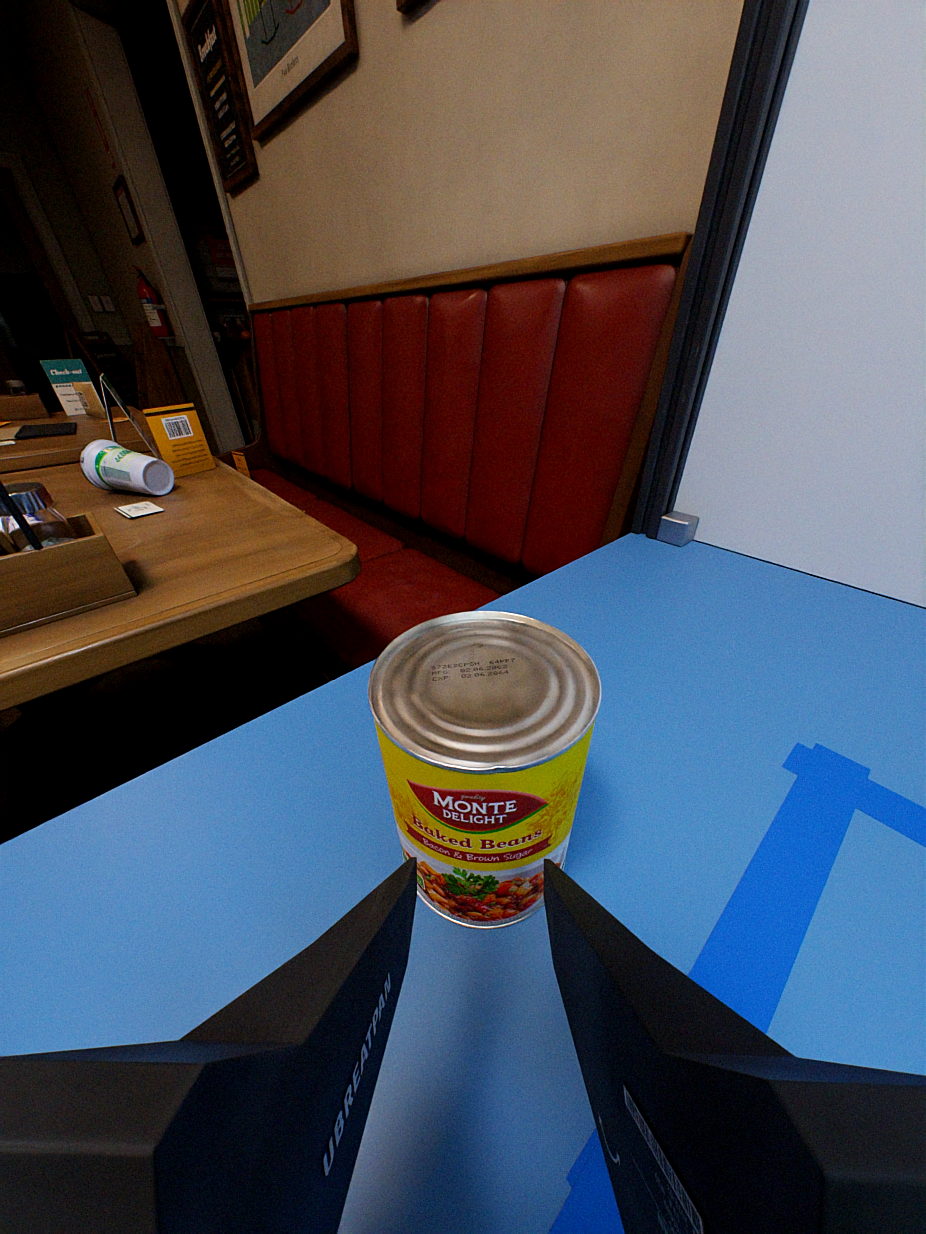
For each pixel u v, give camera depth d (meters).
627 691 0.276
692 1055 0.051
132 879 0.187
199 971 0.160
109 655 0.347
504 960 0.160
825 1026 0.143
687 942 0.163
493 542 0.965
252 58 1.232
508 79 0.753
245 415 3.404
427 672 0.146
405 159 0.982
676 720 0.255
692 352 0.373
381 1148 0.124
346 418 1.323
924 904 0.172
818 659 0.297
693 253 0.346
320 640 0.874
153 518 0.565
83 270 3.946
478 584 0.998
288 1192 0.051
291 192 1.359
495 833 0.128
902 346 0.302
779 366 0.356
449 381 0.929
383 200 1.080
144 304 2.905
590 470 0.733
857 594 0.366
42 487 0.349
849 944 0.162
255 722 0.261
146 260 2.874
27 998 0.154
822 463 0.359
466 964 0.159
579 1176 0.119
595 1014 0.073
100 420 1.254
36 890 0.185
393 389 1.089
